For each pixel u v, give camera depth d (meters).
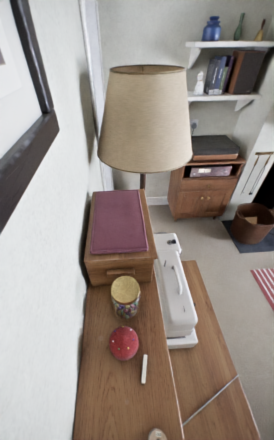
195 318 0.578
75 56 0.545
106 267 0.473
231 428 0.610
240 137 1.899
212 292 1.713
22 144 0.177
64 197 0.374
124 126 0.614
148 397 0.367
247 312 1.581
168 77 0.546
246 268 1.883
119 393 0.372
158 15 1.382
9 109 0.173
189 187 1.965
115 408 0.356
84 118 0.645
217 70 1.487
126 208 0.565
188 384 0.693
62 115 0.386
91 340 0.439
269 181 2.212
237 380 0.699
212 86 1.559
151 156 0.641
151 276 0.517
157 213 2.493
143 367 0.382
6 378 0.167
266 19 1.419
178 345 0.731
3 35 0.167
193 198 2.079
